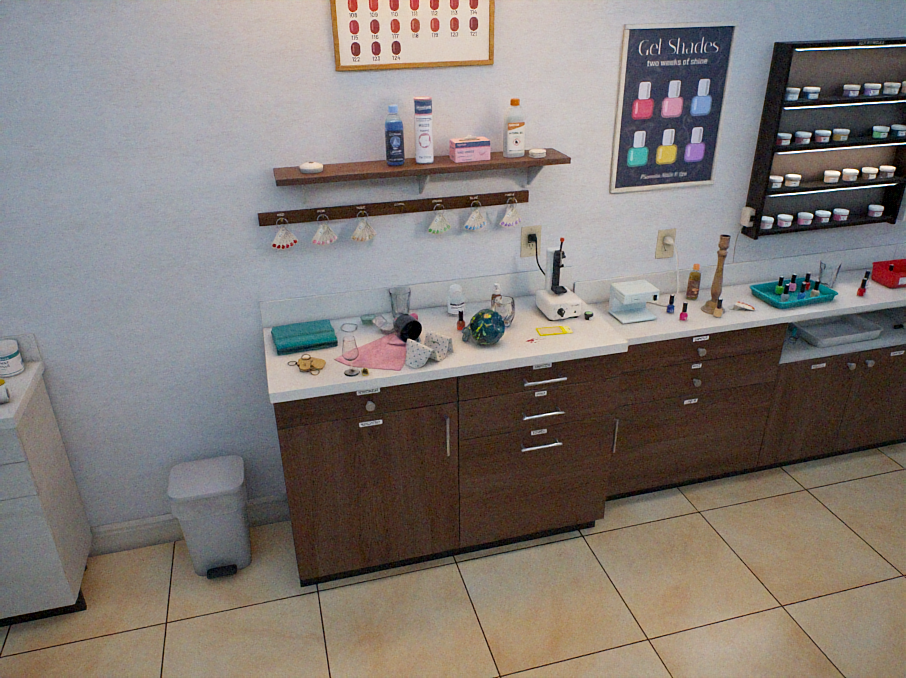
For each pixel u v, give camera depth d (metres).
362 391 2.305
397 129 2.386
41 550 2.369
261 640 2.474
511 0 2.359
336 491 2.451
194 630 2.516
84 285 2.396
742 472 3.258
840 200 3.058
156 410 2.661
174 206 2.362
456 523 2.660
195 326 2.560
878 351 3.048
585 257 2.862
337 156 2.431
